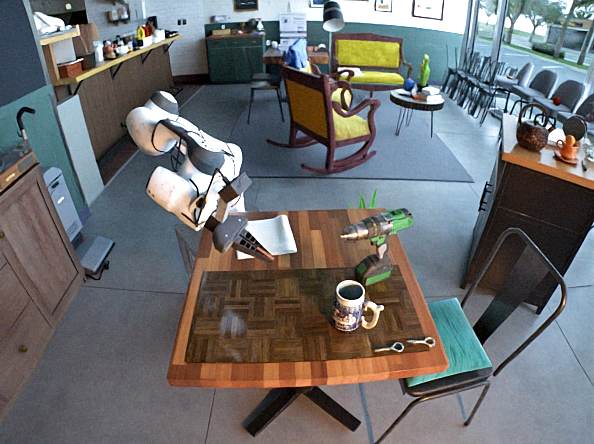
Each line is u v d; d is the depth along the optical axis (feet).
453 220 8.326
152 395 4.633
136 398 4.562
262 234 3.925
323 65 20.241
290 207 8.819
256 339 2.774
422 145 12.114
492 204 5.267
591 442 3.680
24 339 4.461
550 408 4.131
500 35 14.560
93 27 9.486
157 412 4.409
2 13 4.894
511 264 5.572
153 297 6.289
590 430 3.800
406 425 4.264
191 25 18.807
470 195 9.334
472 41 17.698
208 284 3.287
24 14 5.360
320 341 2.757
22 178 4.520
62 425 4.019
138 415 4.334
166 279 6.697
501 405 4.319
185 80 20.894
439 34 18.614
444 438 4.030
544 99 10.061
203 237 3.903
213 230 2.650
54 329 5.392
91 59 8.506
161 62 15.128
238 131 13.136
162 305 6.135
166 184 2.568
